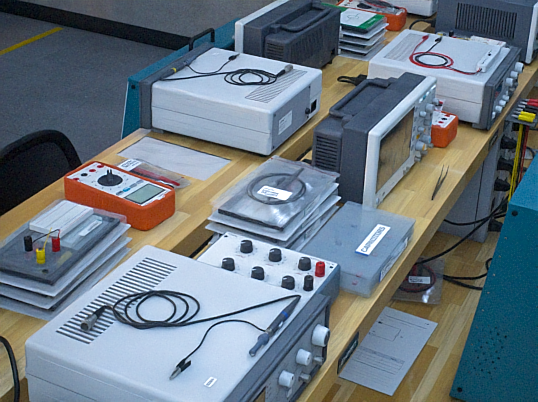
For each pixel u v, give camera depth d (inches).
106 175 64.85
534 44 94.57
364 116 65.71
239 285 49.59
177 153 72.57
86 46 229.07
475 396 74.50
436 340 82.93
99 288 48.55
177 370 42.83
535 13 92.79
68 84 207.14
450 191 69.83
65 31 237.73
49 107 195.53
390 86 71.08
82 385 43.66
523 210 67.17
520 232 67.92
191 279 49.81
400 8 102.57
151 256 51.56
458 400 75.99
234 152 73.38
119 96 202.98
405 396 76.02
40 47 226.48
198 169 70.41
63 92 203.00
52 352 43.86
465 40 87.86
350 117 65.75
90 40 233.02
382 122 64.84
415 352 81.07
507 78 82.51
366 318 55.53
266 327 46.48
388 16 101.81
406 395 76.14
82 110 195.23
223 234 57.65
